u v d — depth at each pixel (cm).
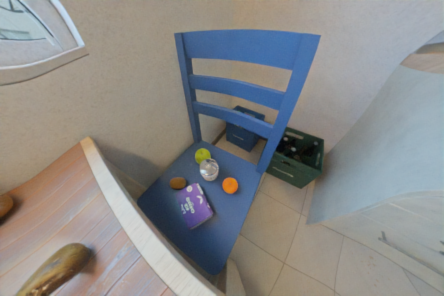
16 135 20.8
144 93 47.8
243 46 29.2
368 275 44.7
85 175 24.7
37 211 18.1
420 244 28.0
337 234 61.8
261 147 117.0
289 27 57.1
